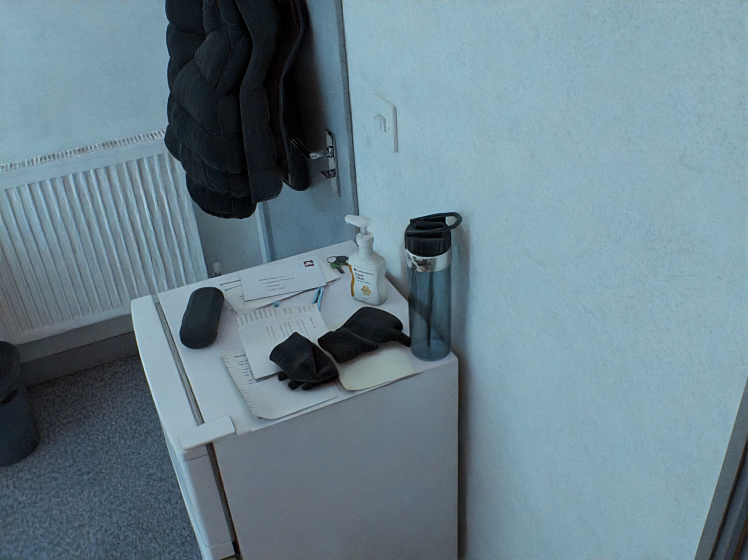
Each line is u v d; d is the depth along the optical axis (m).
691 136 0.670
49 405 2.498
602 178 0.806
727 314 0.689
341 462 1.257
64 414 2.455
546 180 0.907
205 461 1.130
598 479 0.984
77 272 2.379
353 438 1.241
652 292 0.781
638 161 0.745
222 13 1.478
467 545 1.539
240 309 1.409
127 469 2.230
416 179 1.268
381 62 1.267
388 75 1.255
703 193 0.675
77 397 2.525
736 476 0.777
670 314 0.763
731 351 0.696
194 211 2.557
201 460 1.126
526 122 0.912
